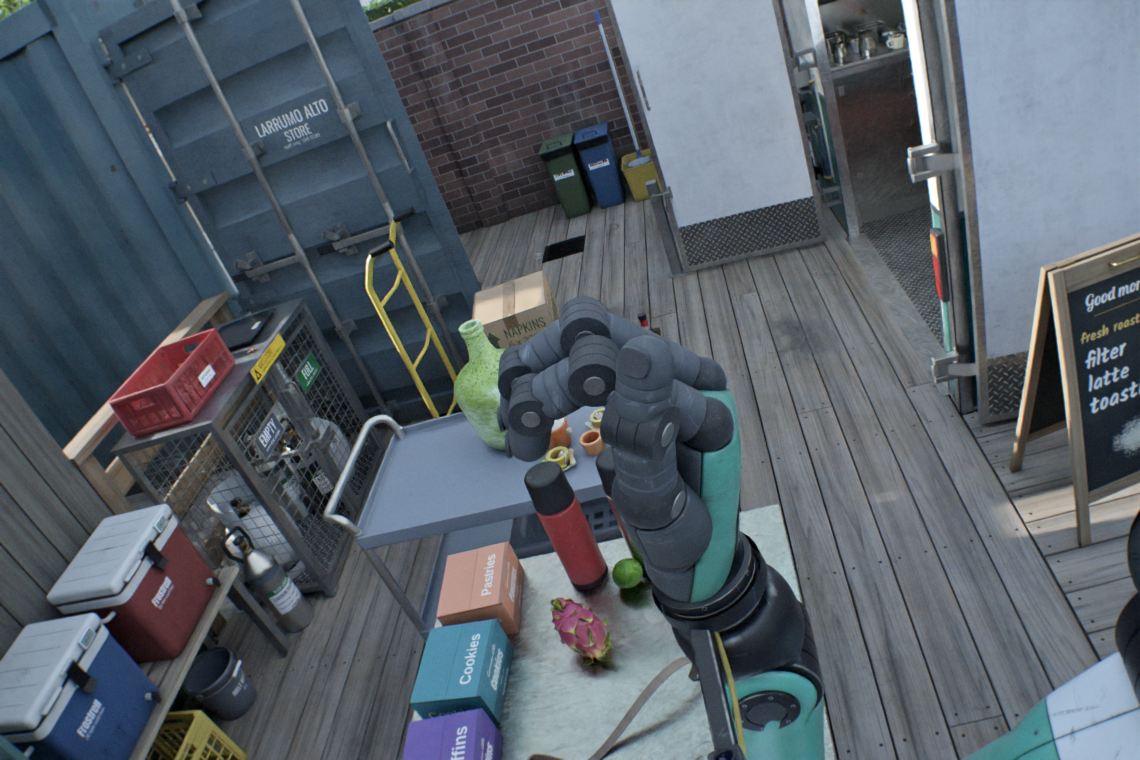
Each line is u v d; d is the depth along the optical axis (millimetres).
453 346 3611
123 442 2664
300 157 3226
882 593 2235
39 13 2856
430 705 1220
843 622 2197
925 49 2072
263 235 3440
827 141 4060
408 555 3085
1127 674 473
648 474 300
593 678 1262
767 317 3753
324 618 2914
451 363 3748
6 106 3077
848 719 1938
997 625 2011
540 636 1375
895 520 2450
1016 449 2354
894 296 3550
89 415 4058
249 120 3131
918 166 2237
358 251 3446
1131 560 404
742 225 4189
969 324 2554
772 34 3606
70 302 3668
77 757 1821
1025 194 2167
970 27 1927
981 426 2669
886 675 2007
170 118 3175
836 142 3906
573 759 1143
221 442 2606
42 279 3596
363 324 3699
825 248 4166
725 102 3823
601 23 5452
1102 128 2029
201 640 2368
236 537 2726
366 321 3679
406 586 2933
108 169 3249
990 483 2440
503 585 1391
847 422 2928
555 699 1249
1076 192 2144
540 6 5393
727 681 427
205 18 2911
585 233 5497
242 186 3338
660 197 4205
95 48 2995
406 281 3163
